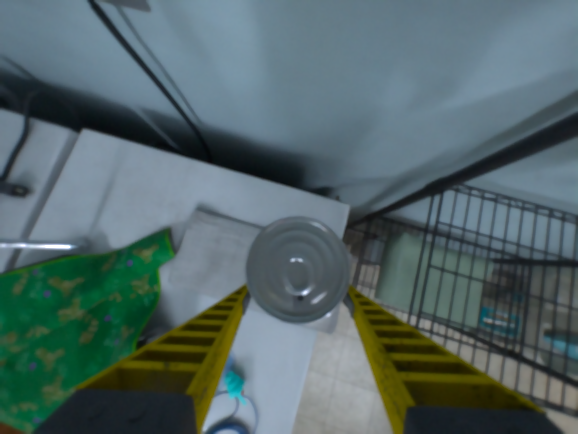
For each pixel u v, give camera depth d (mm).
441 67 239
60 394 324
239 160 723
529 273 369
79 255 365
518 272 1022
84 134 440
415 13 199
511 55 209
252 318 373
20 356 335
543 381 1096
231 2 238
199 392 70
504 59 214
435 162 412
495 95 251
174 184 418
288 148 535
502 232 650
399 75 263
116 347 340
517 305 724
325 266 129
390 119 338
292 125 434
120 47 361
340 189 706
